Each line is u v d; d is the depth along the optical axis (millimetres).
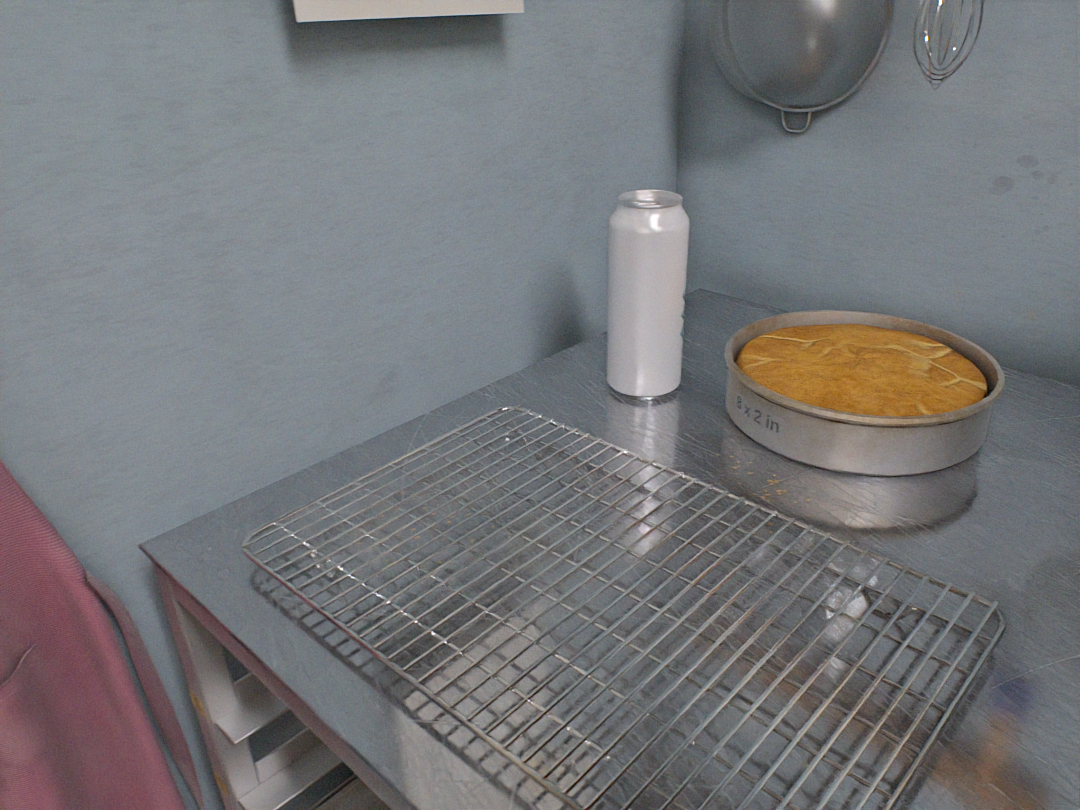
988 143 766
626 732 406
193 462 666
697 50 934
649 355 725
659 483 630
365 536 553
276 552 568
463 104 750
